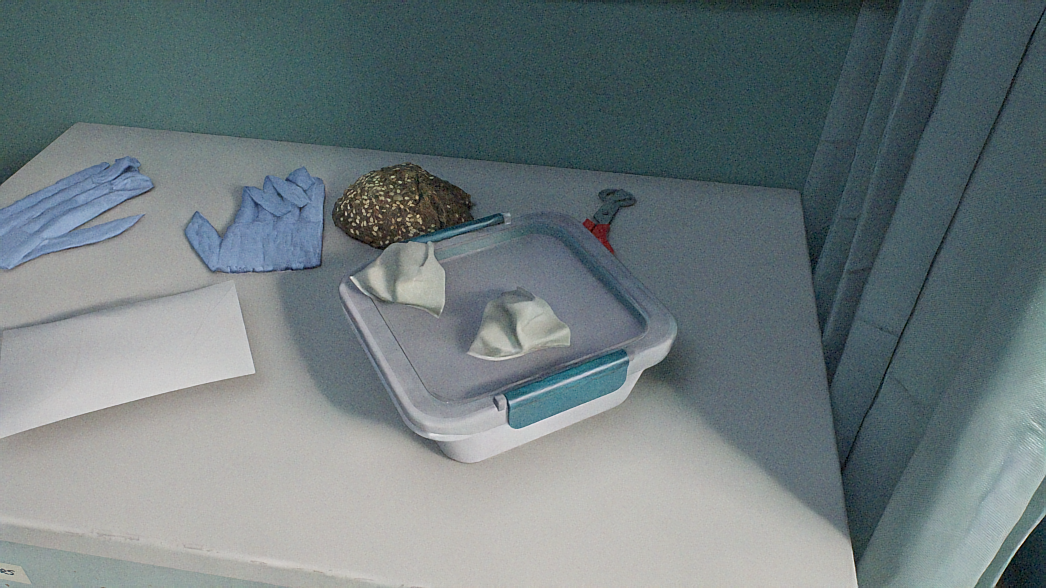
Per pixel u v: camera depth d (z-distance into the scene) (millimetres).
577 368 499
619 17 719
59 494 518
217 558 489
